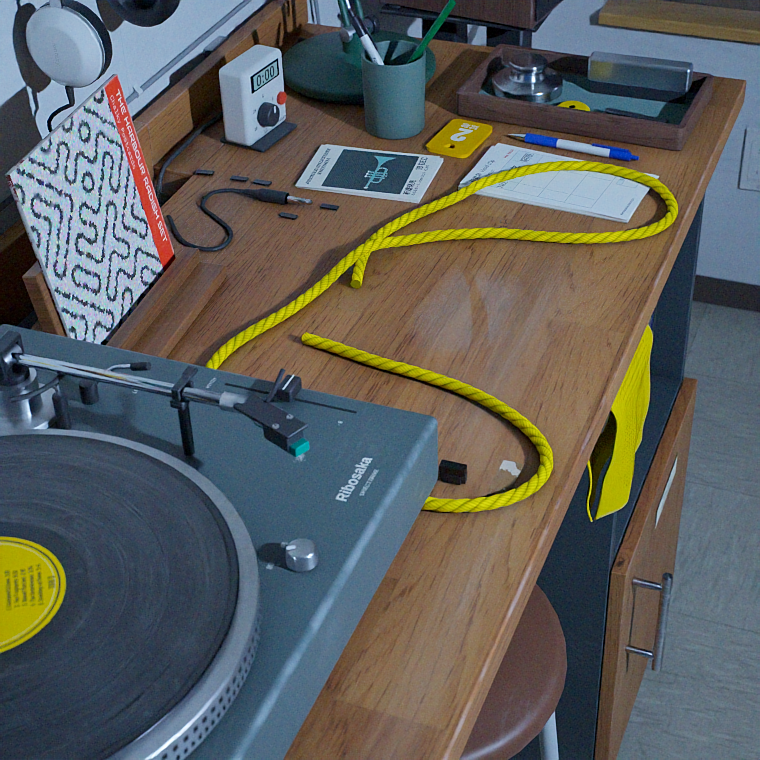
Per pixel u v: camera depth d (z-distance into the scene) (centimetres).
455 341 123.8
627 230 137.9
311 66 165.0
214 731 79.0
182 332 125.3
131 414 102.2
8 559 86.1
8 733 75.4
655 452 176.8
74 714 76.4
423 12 185.6
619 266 132.7
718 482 239.5
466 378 119.4
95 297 120.3
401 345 123.5
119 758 74.5
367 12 206.5
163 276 128.6
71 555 86.2
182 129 155.1
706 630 212.9
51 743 74.8
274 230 139.7
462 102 157.2
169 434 100.3
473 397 116.2
